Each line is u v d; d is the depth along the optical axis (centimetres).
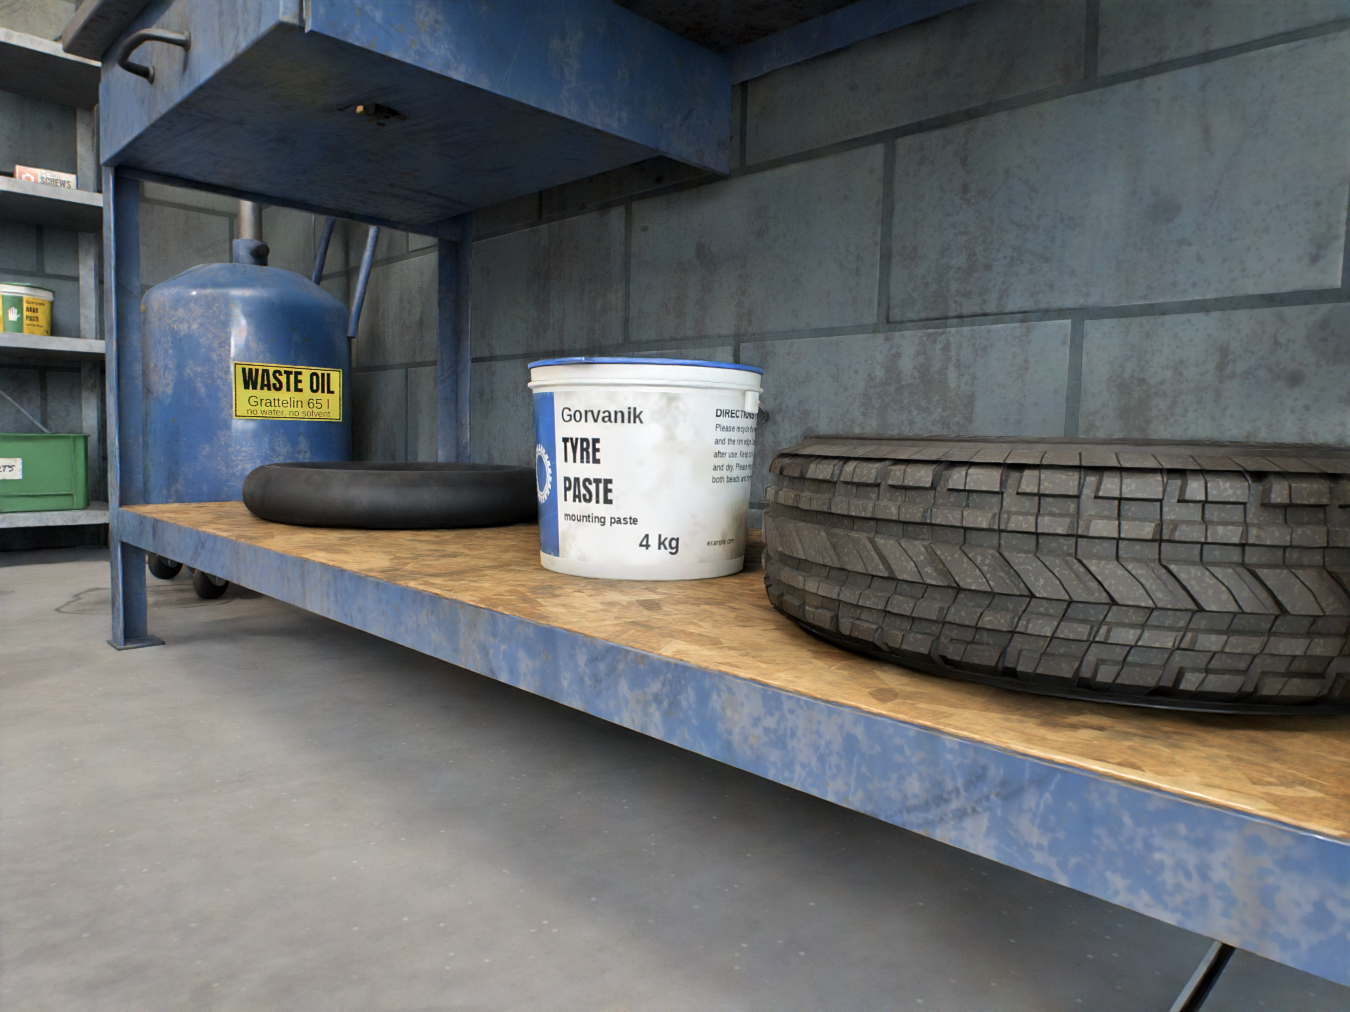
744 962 52.7
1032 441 39.5
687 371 68.1
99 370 218.9
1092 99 86.5
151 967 50.5
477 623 58.1
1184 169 81.1
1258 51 76.6
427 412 177.5
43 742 85.7
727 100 112.7
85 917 55.4
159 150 111.4
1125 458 37.0
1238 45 77.8
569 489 70.8
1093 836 30.9
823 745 39.0
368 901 58.5
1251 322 78.0
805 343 112.0
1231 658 35.4
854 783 37.9
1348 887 25.8
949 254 97.8
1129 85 84.1
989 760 33.6
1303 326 75.3
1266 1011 48.8
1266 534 34.4
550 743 89.6
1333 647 34.6
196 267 163.2
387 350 188.4
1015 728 35.6
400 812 72.4
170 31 89.8
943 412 99.2
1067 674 37.2
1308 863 26.4
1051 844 32.0
